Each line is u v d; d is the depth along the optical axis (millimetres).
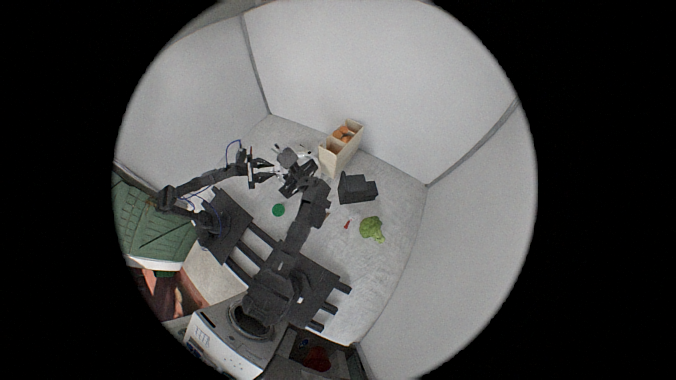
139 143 274
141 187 546
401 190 854
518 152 143
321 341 906
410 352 184
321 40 444
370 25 294
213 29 274
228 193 835
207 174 389
